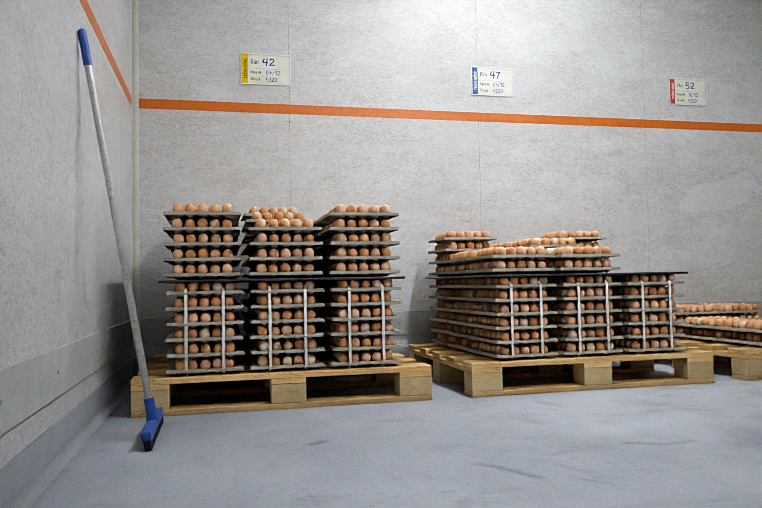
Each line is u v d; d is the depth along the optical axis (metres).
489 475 1.730
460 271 3.379
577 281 3.082
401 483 1.675
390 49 4.037
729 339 3.499
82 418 2.272
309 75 3.917
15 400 1.518
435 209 4.056
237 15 3.838
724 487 1.594
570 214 4.259
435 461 1.875
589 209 4.292
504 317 3.003
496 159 4.161
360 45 3.996
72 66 2.181
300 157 3.884
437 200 4.062
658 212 4.405
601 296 3.099
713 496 1.530
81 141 2.313
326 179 3.913
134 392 2.588
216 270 2.718
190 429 2.358
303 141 3.892
